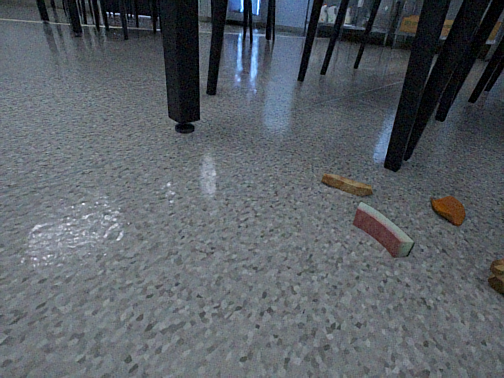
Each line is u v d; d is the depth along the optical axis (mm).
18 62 800
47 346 166
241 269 232
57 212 269
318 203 330
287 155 438
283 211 309
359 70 1470
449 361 183
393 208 337
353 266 248
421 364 179
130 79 769
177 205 299
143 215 279
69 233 247
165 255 237
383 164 447
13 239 234
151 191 316
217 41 637
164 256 236
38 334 171
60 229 250
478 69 2327
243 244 258
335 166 422
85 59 951
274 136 503
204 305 200
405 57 2760
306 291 220
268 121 573
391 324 202
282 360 173
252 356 173
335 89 946
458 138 610
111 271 217
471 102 994
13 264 213
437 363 181
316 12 874
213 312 196
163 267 226
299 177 380
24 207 270
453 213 331
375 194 362
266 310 202
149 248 242
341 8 1068
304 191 350
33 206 273
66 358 161
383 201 349
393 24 4485
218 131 496
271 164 405
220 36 635
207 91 705
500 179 443
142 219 273
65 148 383
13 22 1700
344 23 4782
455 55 380
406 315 209
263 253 251
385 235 271
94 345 169
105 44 1326
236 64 1196
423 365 179
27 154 358
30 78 670
